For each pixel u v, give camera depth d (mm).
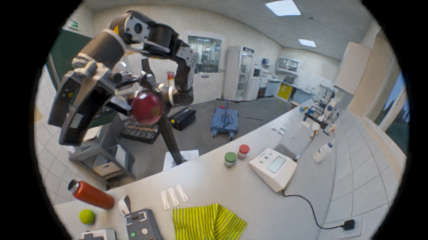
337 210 172
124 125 1838
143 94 161
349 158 317
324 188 322
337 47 1222
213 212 262
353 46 372
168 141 599
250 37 2563
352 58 457
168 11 1111
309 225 199
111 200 194
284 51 3651
